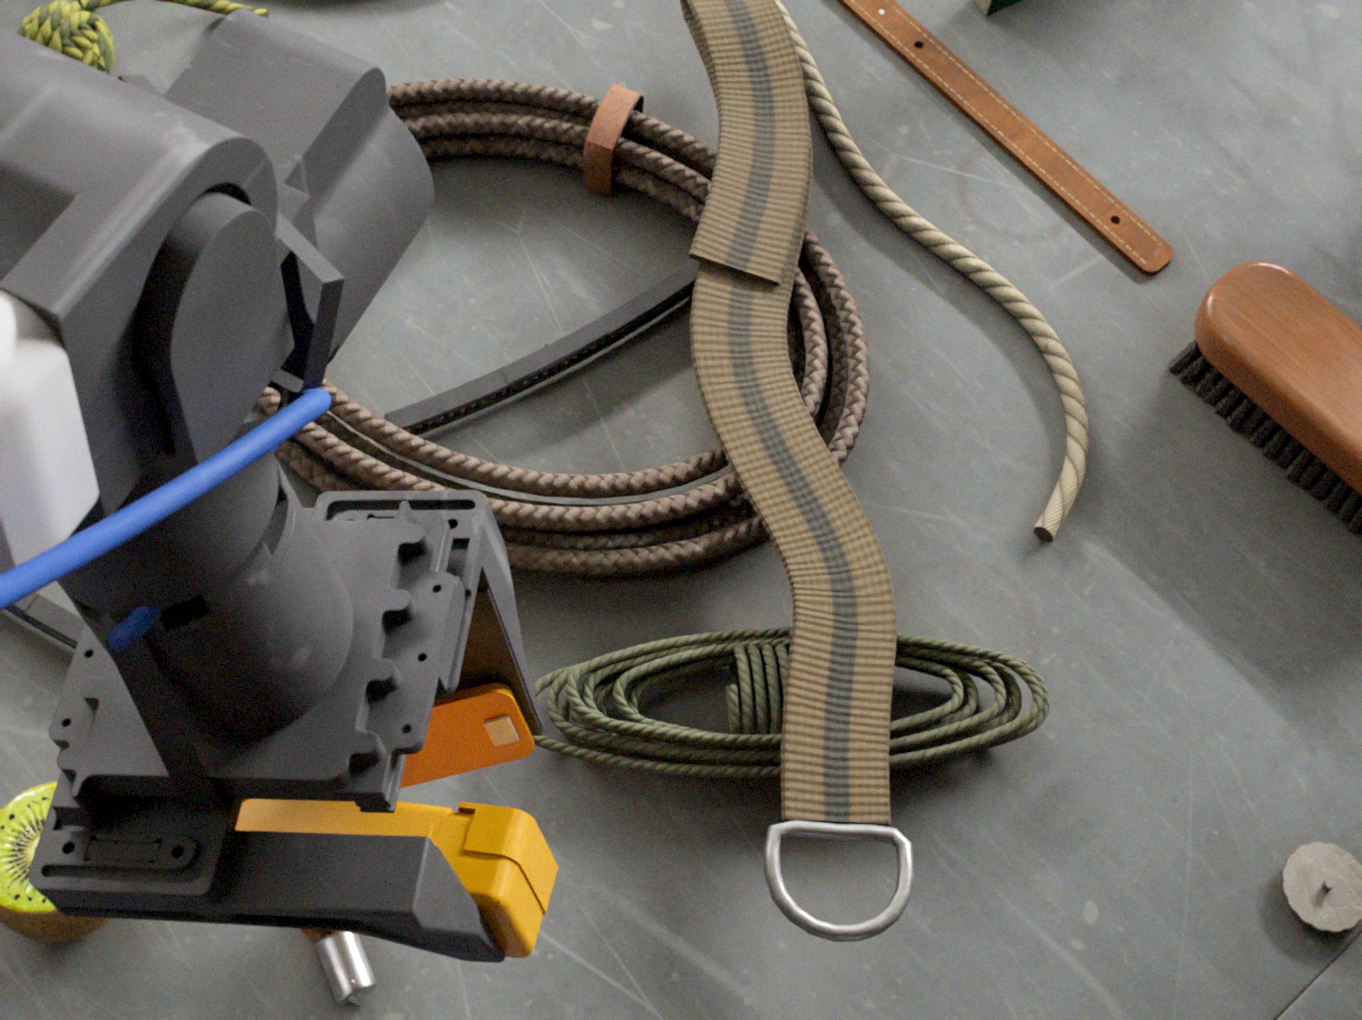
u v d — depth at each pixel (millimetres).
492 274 836
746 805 732
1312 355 783
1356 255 861
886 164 872
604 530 766
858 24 908
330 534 507
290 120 419
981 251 853
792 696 710
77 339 324
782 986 702
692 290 828
